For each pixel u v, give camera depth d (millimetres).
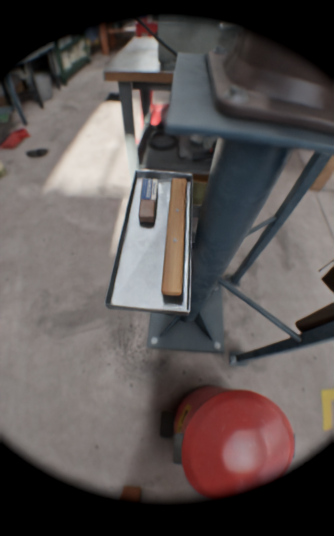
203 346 933
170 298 403
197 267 523
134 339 949
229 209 329
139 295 404
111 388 847
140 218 475
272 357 922
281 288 1090
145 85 605
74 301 1026
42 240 1196
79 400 818
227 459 438
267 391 851
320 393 840
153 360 908
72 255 1153
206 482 419
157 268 434
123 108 655
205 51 498
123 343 939
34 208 1316
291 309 1035
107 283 1078
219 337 953
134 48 667
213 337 953
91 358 902
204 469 434
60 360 891
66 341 933
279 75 161
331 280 555
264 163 250
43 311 996
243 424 479
